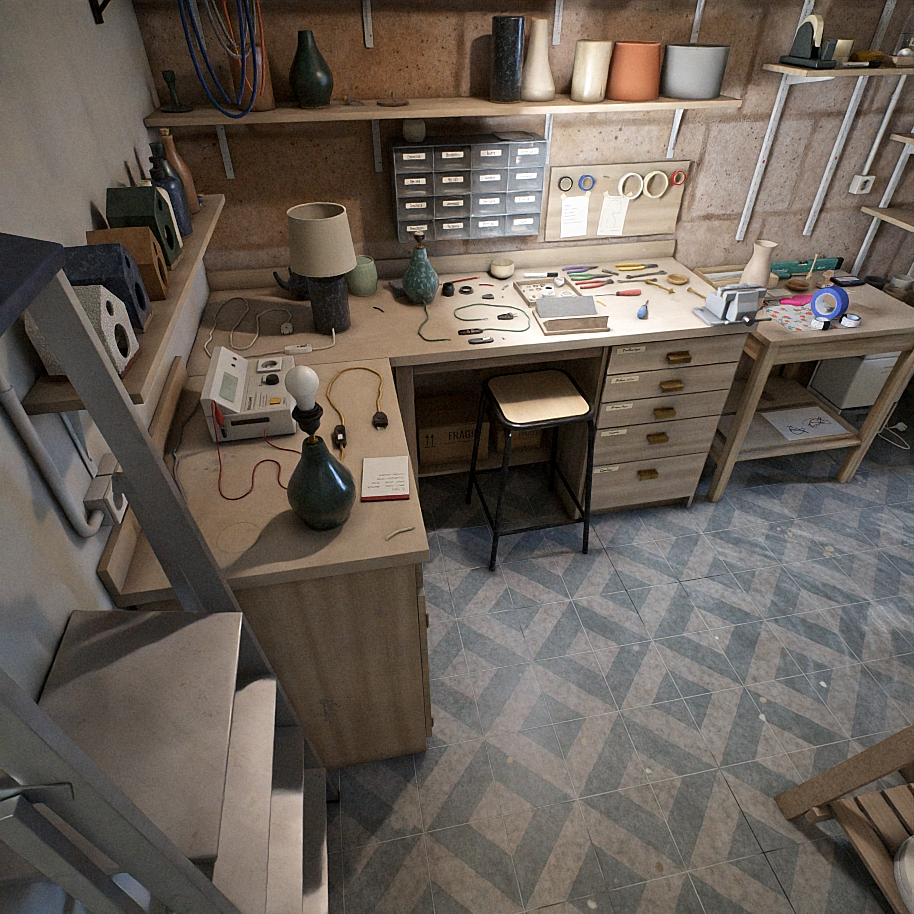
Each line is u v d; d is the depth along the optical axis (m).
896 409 3.164
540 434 2.594
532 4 1.854
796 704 1.862
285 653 1.328
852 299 2.364
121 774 0.779
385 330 1.933
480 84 1.958
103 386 0.725
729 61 2.063
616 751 1.748
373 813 1.616
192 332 1.875
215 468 1.378
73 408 0.891
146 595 1.105
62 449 0.984
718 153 2.254
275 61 1.815
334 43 1.816
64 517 0.964
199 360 1.777
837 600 2.178
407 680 1.494
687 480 2.422
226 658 0.948
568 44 1.937
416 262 2.003
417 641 1.398
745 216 2.416
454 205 2.031
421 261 2.001
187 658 0.930
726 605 2.161
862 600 2.178
